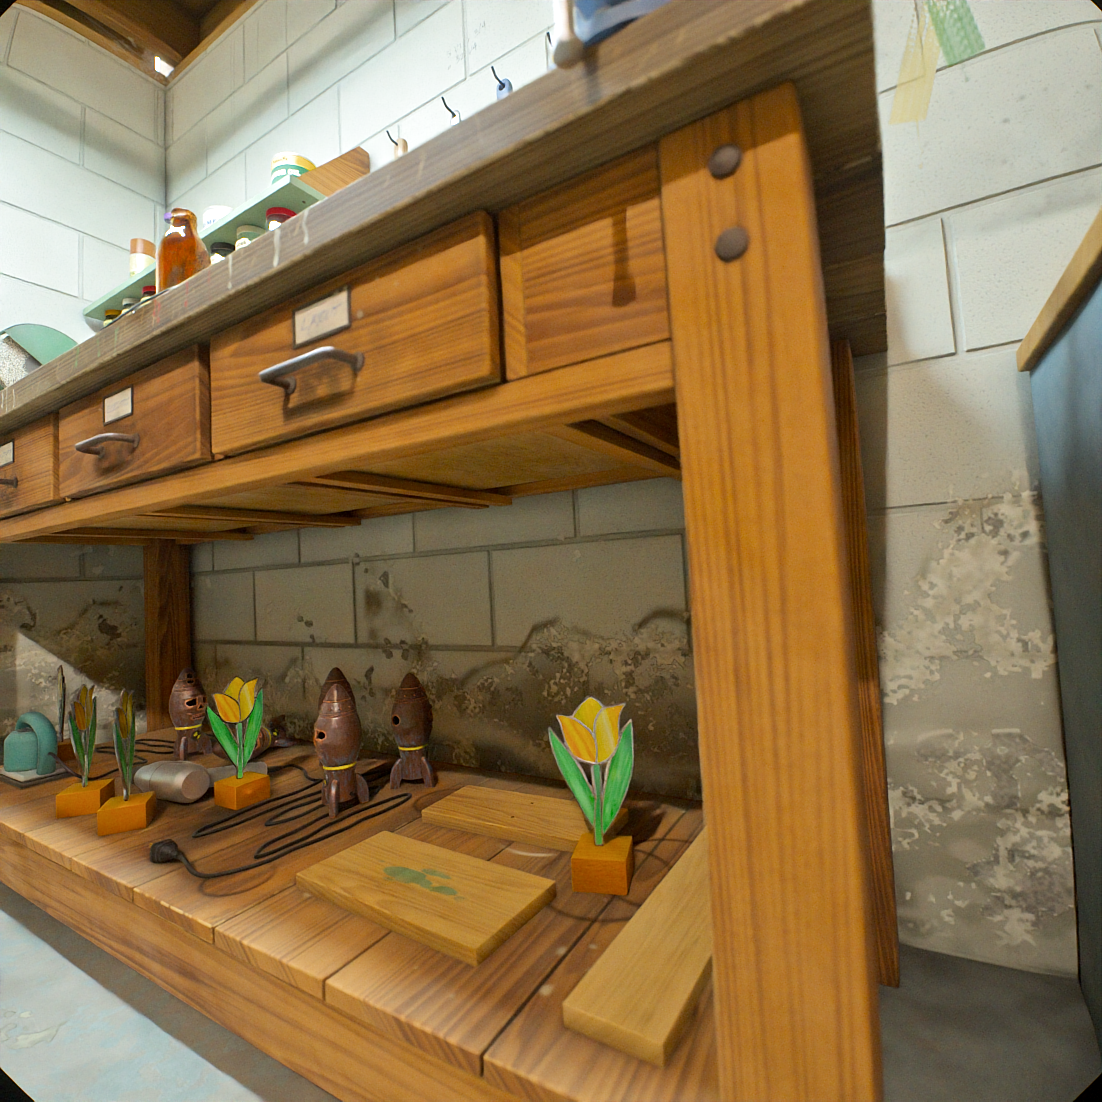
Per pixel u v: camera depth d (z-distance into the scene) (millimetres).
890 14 821
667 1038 432
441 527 1236
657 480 992
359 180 467
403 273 484
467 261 449
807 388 333
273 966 581
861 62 334
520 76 1155
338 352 487
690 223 371
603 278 406
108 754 1380
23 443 910
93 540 1540
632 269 395
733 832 350
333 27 1458
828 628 325
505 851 787
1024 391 737
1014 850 731
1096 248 437
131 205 1783
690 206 371
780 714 337
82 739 1020
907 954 771
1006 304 748
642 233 392
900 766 799
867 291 627
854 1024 314
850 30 313
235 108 1678
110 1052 669
